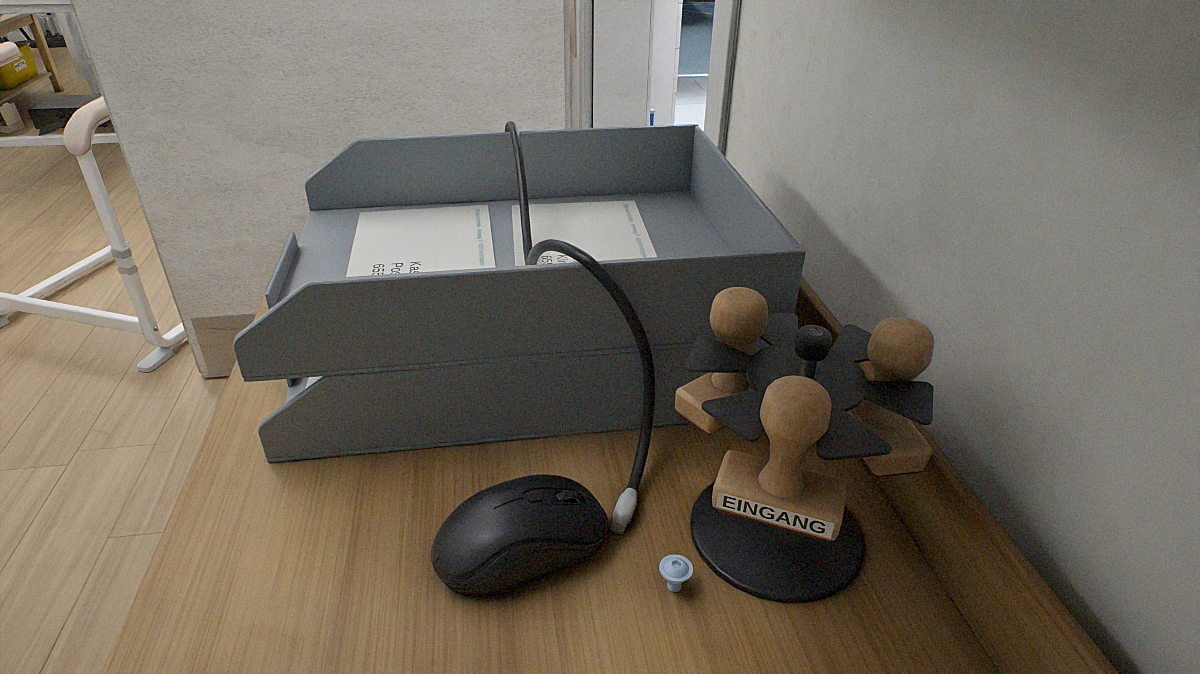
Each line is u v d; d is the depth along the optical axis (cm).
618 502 44.5
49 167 342.0
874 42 49.0
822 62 56.5
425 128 178.4
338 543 43.4
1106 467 32.7
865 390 36.9
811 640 38.2
